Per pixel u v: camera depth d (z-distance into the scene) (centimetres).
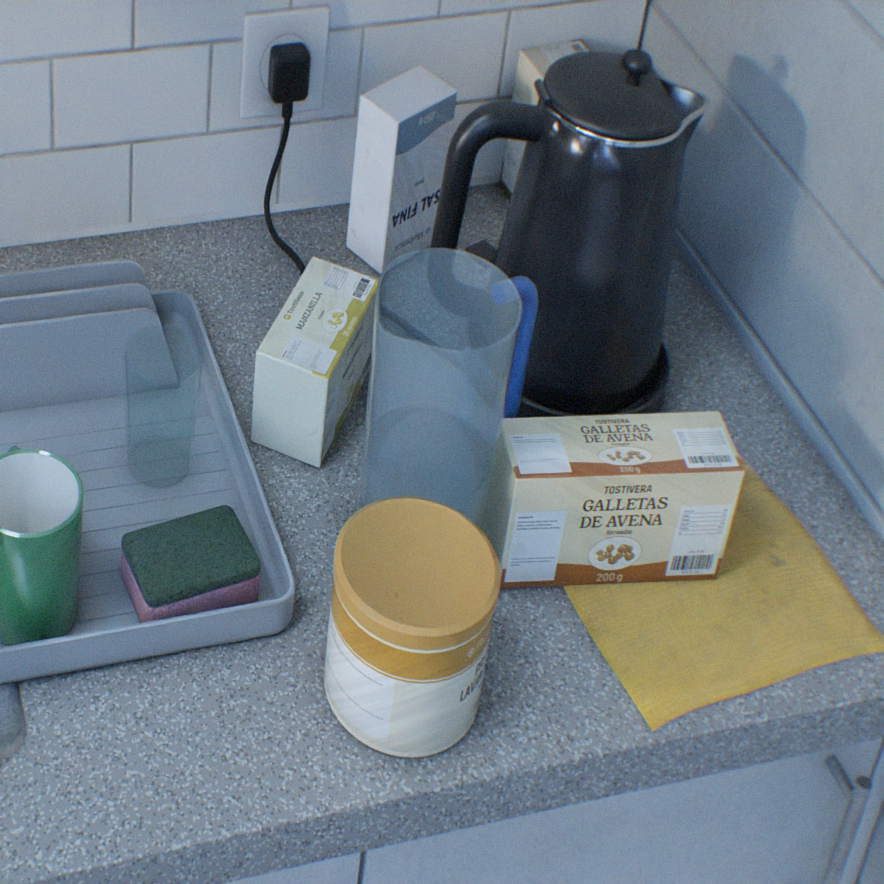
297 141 161.1
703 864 138.7
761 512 138.8
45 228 158.2
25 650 119.8
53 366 139.5
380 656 115.1
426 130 153.3
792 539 136.9
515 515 127.4
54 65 150.0
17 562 117.9
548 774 120.4
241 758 118.6
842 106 137.2
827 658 128.3
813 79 140.6
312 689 123.2
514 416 133.1
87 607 126.2
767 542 136.5
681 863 137.7
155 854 112.9
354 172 156.5
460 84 163.0
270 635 126.6
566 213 135.6
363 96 152.5
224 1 151.4
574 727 122.4
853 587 133.8
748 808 136.3
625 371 141.0
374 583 116.1
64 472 122.3
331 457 140.5
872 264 135.5
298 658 125.2
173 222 161.5
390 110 151.1
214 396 143.2
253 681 123.4
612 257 136.0
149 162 157.7
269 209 159.8
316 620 127.9
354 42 157.3
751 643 128.9
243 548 126.8
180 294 149.3
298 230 162.2
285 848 116.4
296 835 116.1
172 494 135.1
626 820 132.7
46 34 148.3
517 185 140.6
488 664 126.0
